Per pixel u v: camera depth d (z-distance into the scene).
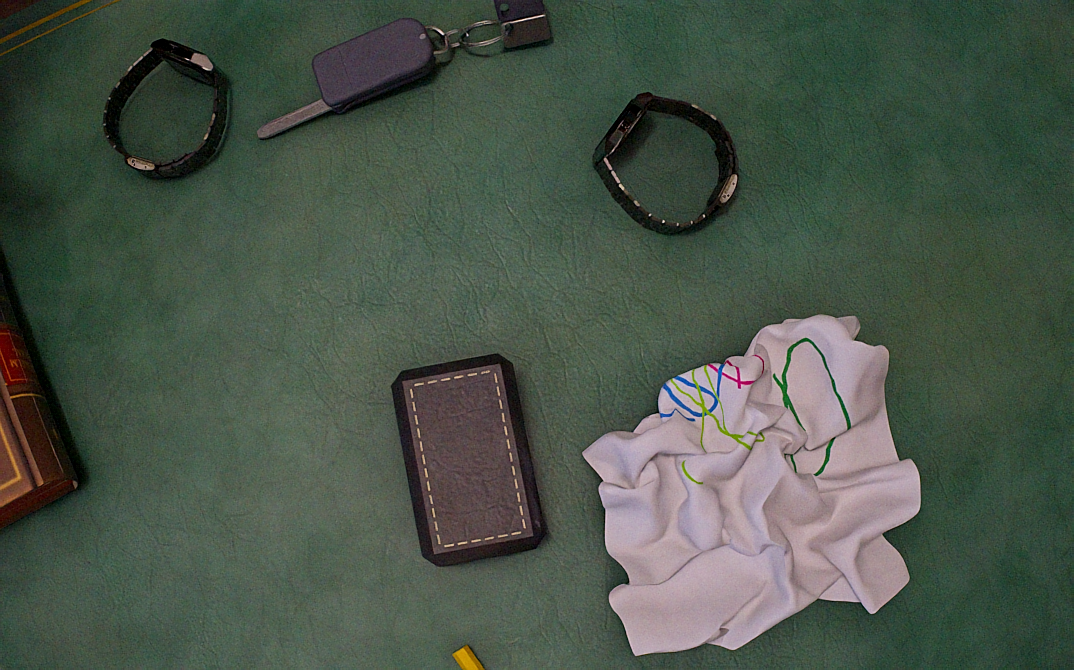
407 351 0.513
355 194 0.527
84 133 0.530
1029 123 0.549
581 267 0.524
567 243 0.526
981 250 0.533
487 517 0.474
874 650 0.492
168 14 0.545
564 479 0.504
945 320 0.525
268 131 0.527
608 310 0.520
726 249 0.528
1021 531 0.505
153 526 0.493
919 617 0.495
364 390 0.509
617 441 0.482
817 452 0.509
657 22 0.551
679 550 0.490
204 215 0.523
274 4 0.547
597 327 0.518
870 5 0.558
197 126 0.532
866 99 0.547
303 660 0.483
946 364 0.520
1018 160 0.544
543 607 0.492
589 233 0.527
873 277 0.528
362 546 0.495
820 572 0.492
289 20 0.545
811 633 0.493
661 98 0.514
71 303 0.512
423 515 0.474
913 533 0.503
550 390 0.512
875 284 0.527
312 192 0.527
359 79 0.519
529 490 0.479
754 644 0.491
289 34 0.544
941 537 0.503
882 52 0.553
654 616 0.481
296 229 0.523
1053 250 0.535
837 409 0.488
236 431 0.503
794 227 0.531
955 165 0.542
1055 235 0.536
